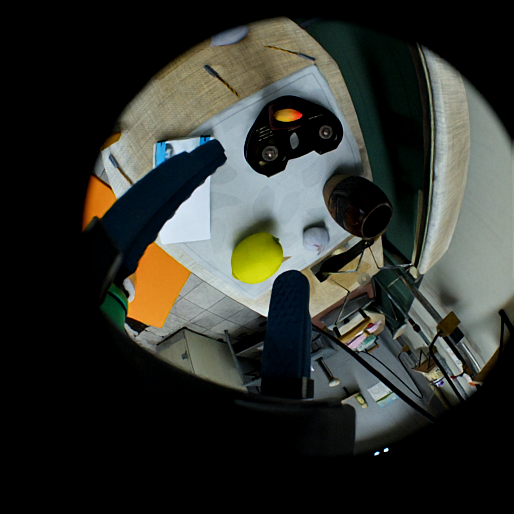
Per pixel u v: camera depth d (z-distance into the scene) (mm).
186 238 242
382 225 299
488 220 251
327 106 238
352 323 942
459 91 102
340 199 278
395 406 1339
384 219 297
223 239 306
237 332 2275
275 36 126
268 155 215
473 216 295
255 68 159
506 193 172
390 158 472
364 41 193
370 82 306
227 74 149
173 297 395
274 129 183
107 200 181
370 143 506
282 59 162
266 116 192
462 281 435
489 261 288
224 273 350
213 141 55
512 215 174
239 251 287
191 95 146
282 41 137
